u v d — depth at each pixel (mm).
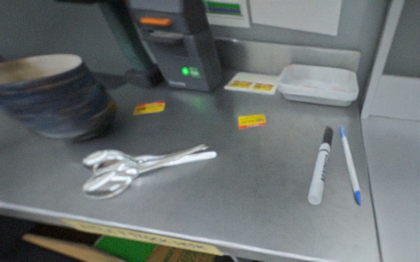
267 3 351
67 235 517
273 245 165
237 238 168
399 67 398
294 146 261
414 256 227
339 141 274
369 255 164
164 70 334
